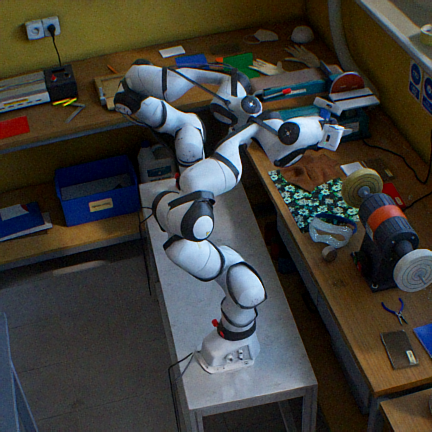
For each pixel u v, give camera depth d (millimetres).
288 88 3122
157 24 3915
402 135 3279
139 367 3646
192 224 2168
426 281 2421
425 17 3100
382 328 2499
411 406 2281
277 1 3977
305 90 3146
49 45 3850
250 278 2415
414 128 3143
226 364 2681
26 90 3582
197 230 2179
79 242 3981
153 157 4062
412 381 2344
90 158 4389
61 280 4097
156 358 3675
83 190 4201
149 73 2692
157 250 3129
